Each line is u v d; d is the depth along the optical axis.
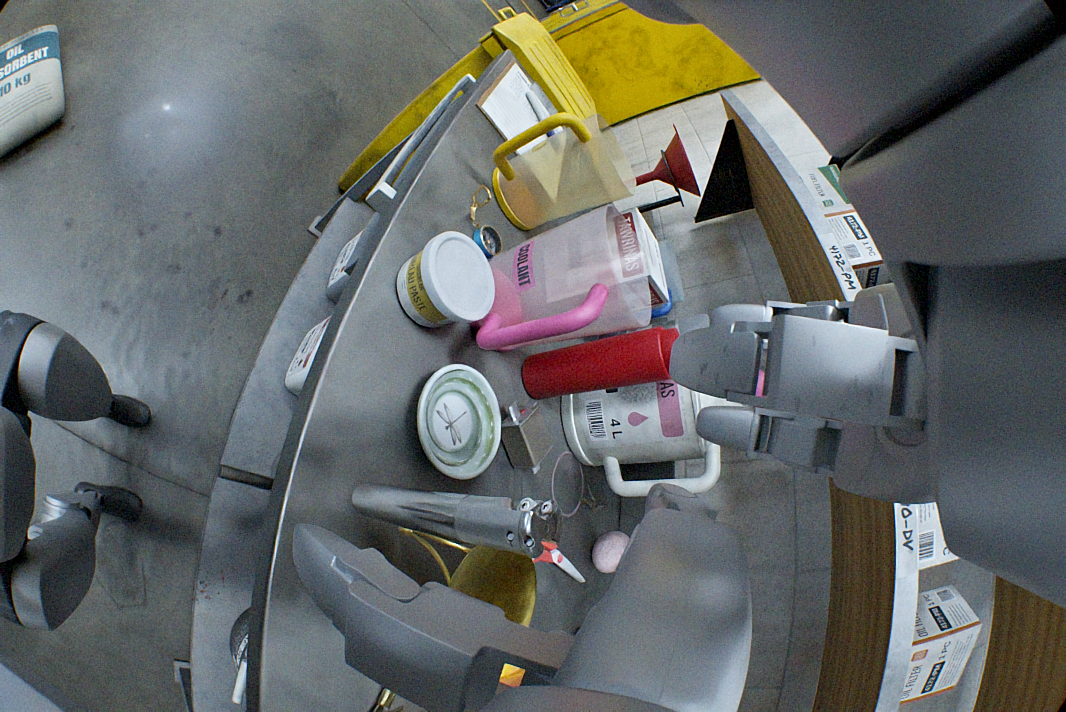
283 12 0.829
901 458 0.065
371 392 0.246
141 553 0.447
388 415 0.255
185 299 0.680
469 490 0.311
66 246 0.335
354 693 0.164
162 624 0.417
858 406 0.066
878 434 0.080
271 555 0.160
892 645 0.117
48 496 0.165
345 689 0.160
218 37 0.611
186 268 0.681
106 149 0.385
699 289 0.739
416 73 1.592
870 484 0.081
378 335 0.259
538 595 0.364
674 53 0.918
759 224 0.706
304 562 0.087
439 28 1.831
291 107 0.960
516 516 0.139
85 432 0.388
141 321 0.562
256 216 0.878
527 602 0.245
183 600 0.501
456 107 0.423
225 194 0.777
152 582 0.444
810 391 0.074
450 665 0.057
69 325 0.365
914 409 0.059
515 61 0.573
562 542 0.426
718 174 0.668
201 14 0.501
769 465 0.504
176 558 0.530
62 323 0.345
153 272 0.591
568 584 0.421
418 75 1.605
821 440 0.126
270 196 0.919
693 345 0.118
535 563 0.371
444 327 0.320
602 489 0.550
